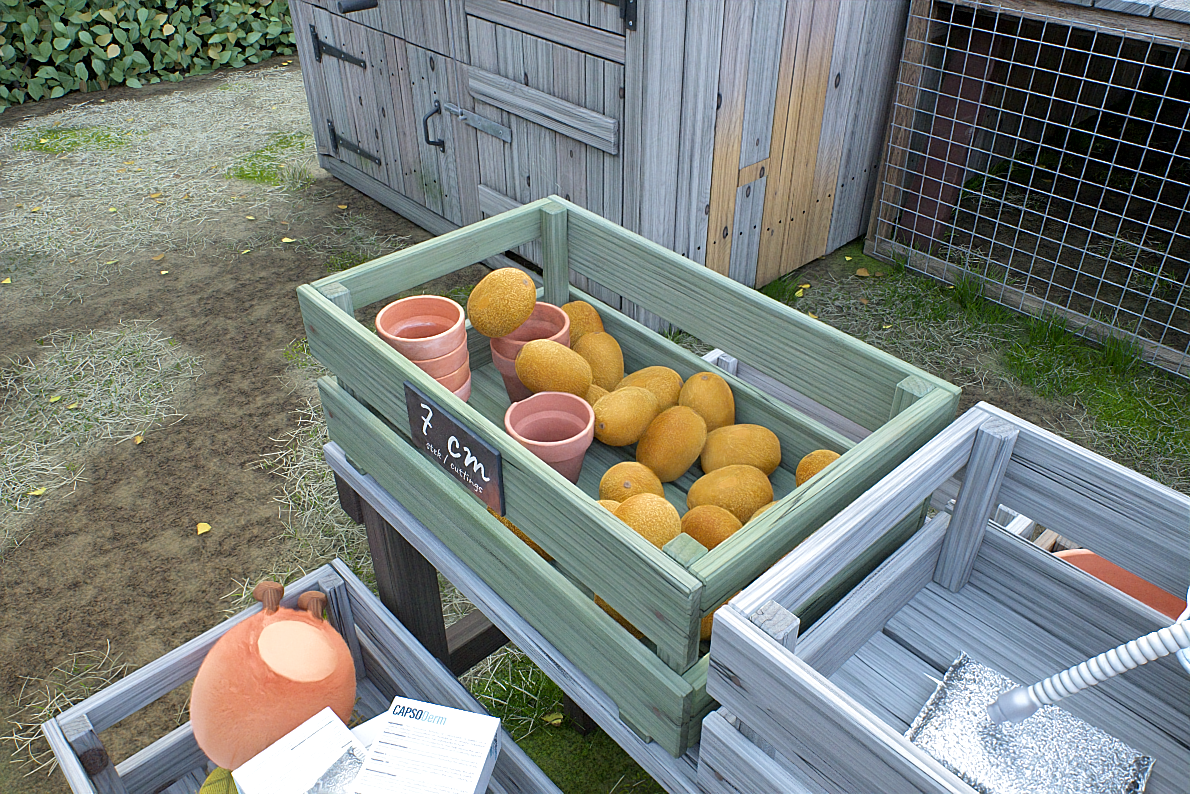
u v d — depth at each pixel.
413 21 2.166
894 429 0.598
